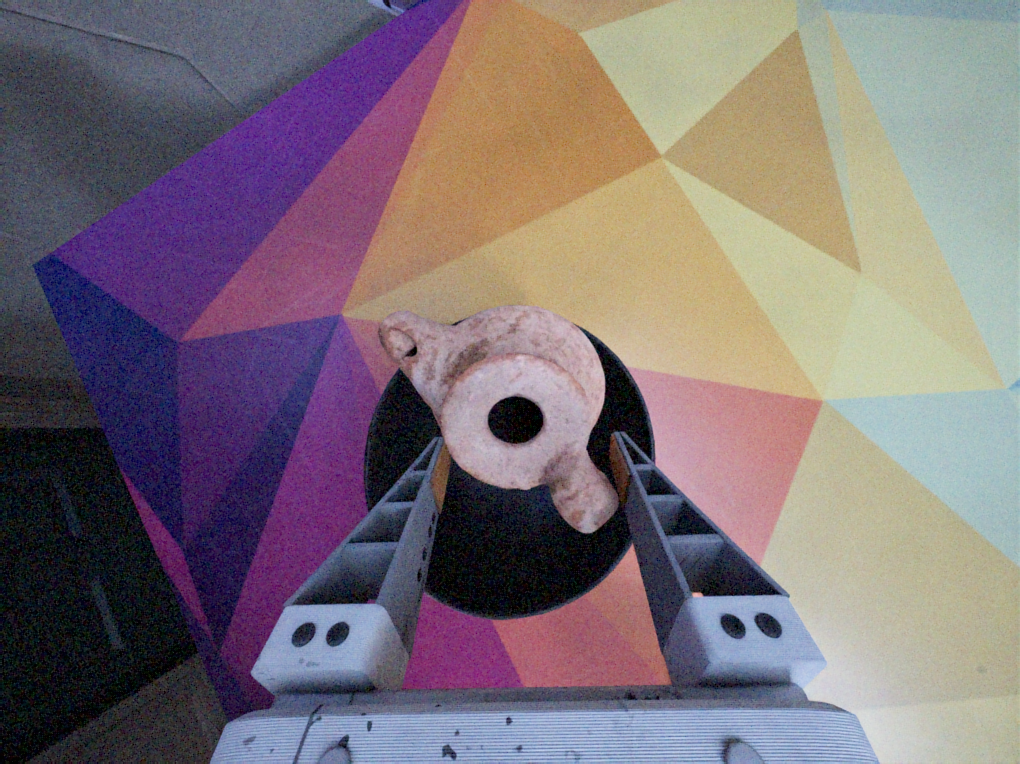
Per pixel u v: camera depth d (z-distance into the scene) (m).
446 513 0.364
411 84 0.463
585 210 0.422
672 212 0.411
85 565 1.081
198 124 0.809
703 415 0.385
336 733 0.057
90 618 1.037
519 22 0.457
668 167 0.417
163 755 0.975
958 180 0.384
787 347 0.384
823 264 0.389
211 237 0.470
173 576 0.426
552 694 0.072
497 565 0.336
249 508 0.426
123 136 0.761
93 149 0.755
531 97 0.444
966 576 0.346
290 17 0.734
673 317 0.399
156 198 0.484
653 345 0.398
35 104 0.660
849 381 0.374
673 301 0.401
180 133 0.806
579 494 0.118
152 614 1.159
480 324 0.142
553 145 0.435
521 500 0.387
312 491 0.420
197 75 0.738
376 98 0.466
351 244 0.448
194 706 1.084
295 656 0.070
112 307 0.474
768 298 0.391
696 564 0.096
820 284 0.387
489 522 0.374
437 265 0.434
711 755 0.054
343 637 0.072
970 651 0.339
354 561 0.095
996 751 0.329
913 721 0.338
